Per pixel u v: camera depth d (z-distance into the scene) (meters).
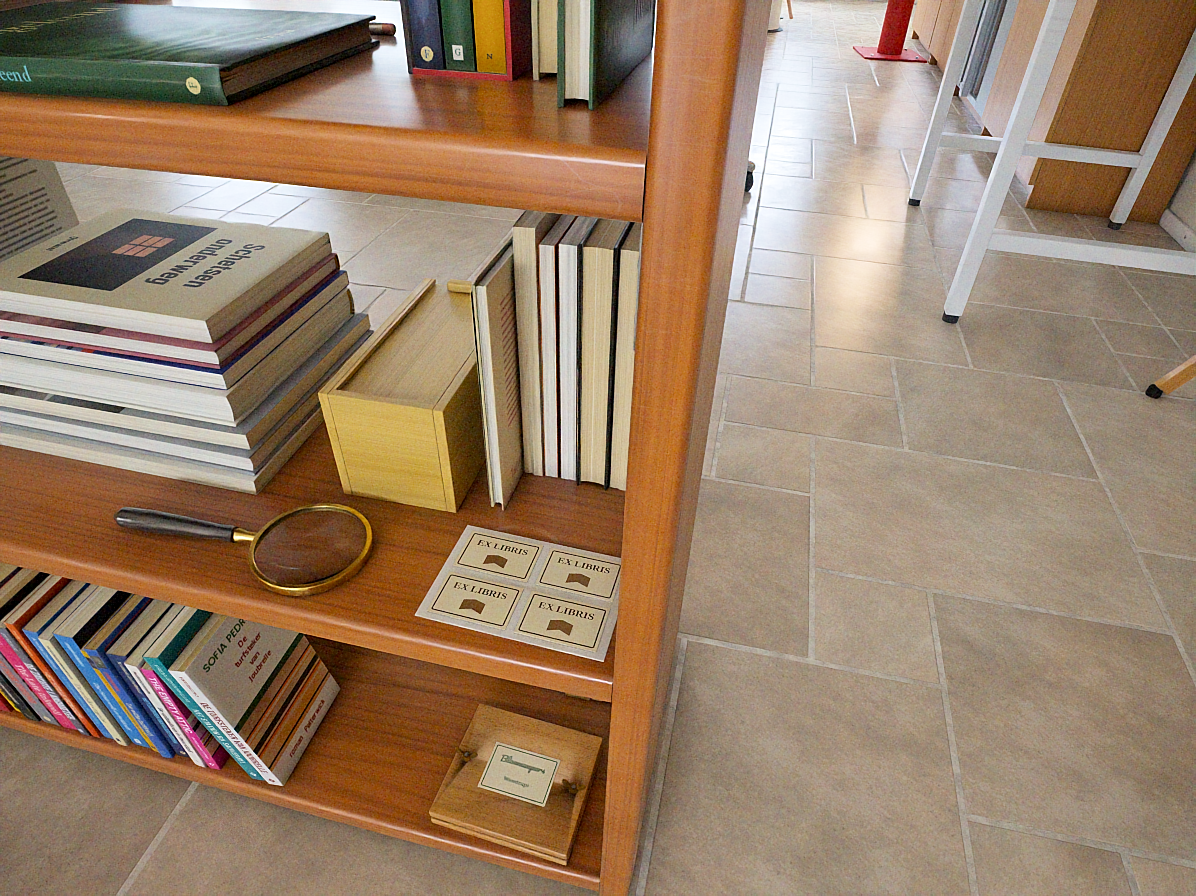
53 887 0.691
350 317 0.715
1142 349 1.587
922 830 0.760
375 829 0.709
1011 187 2.435
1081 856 0.741
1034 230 2.131
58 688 0.699
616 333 0.511
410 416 0.522
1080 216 2.238
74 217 0.725
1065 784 0.803
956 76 2.018
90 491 0.583
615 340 0.521
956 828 0.762
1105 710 0.877
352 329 0.700
